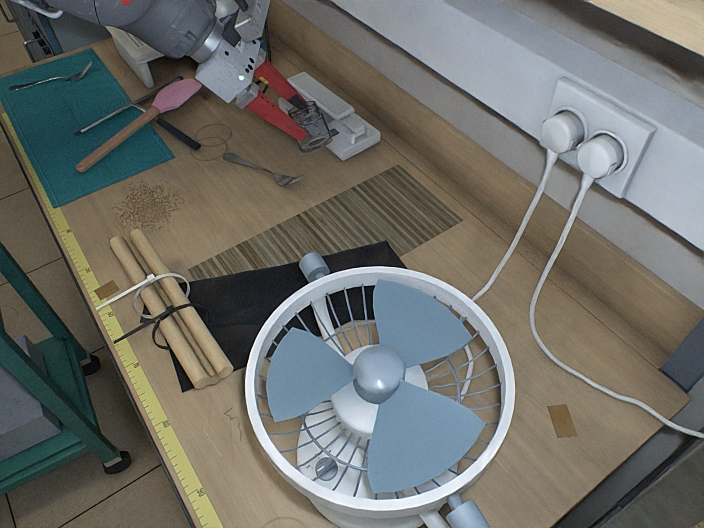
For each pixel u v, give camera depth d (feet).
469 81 2.218
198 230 2.909
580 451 2.118
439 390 2.294
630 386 2.284
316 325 2.507
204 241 2.858
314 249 2.801
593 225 2.536
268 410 2.256
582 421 2.193
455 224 2.887
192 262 2.770
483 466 1.443
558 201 2.652
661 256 2.299
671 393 2.259
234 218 2.958
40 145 3.396
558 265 2.690
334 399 1.683
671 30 0.998
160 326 2.197
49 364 4.816
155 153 3.318
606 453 2.110
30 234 6.812
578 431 2.168
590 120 1.776
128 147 3.361
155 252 2.442
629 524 1.533
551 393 2.273
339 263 2.715
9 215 7.034
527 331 2.465
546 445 2.136
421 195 3.032
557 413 2.215
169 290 2.297
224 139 3.392
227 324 2.516
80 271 2.749
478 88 2.194
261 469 2.104
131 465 4.958
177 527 4.616
